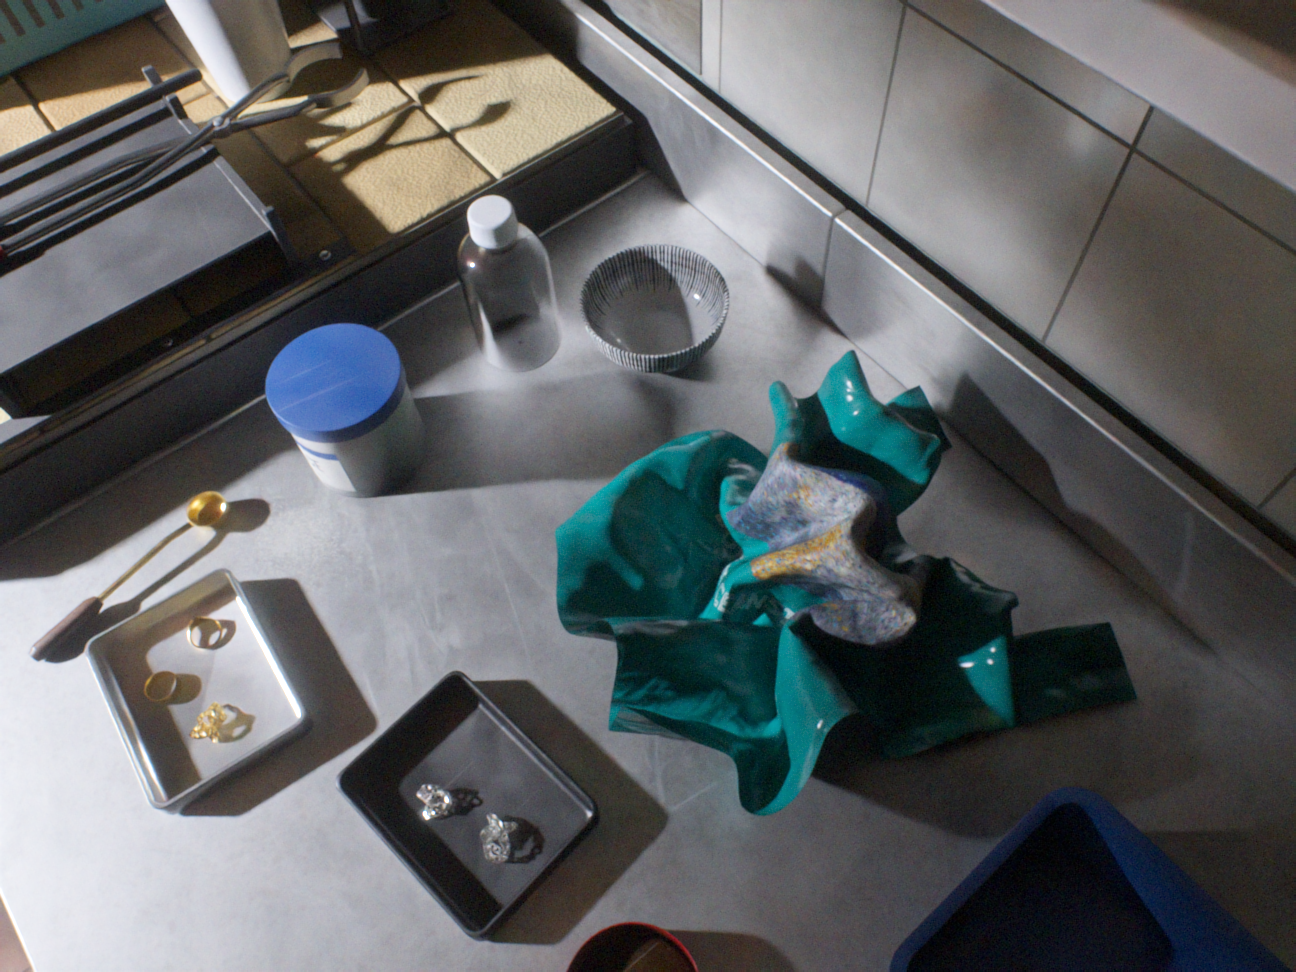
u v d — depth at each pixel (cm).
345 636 65.1
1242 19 18.9
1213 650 62.5
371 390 64.0
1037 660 61.9
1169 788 58.6
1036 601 64.7
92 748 61.9
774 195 72.7
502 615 65.5
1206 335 52.2
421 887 57.2
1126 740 60.1
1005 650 57.2
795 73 66.5
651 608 63.3
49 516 70.3
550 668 63.5
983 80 54.4
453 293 79.3
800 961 54.7
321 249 72.5
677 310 77.0
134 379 68.0
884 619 56.0
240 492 70.8
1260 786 58.5
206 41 76.0
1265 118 19.0
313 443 64.6
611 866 57.5
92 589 67.4
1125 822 51.5
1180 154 47.5
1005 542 66.9
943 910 49.7
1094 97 49.5
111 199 70.2
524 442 72.1
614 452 71.4
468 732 61.2
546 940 55.6
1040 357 64.4
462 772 60.0
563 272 80.0
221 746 61.3
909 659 61.4
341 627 65.4
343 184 76.5
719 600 61.7
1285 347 48.9
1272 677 59.6
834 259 71.2
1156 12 19.6
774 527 62.7
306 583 67.1
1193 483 57.3
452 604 66.0
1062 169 53.5
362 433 63.8
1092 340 58.8
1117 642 62.5
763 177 72.5
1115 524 63.1
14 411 65.5
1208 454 56.6
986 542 66.9
